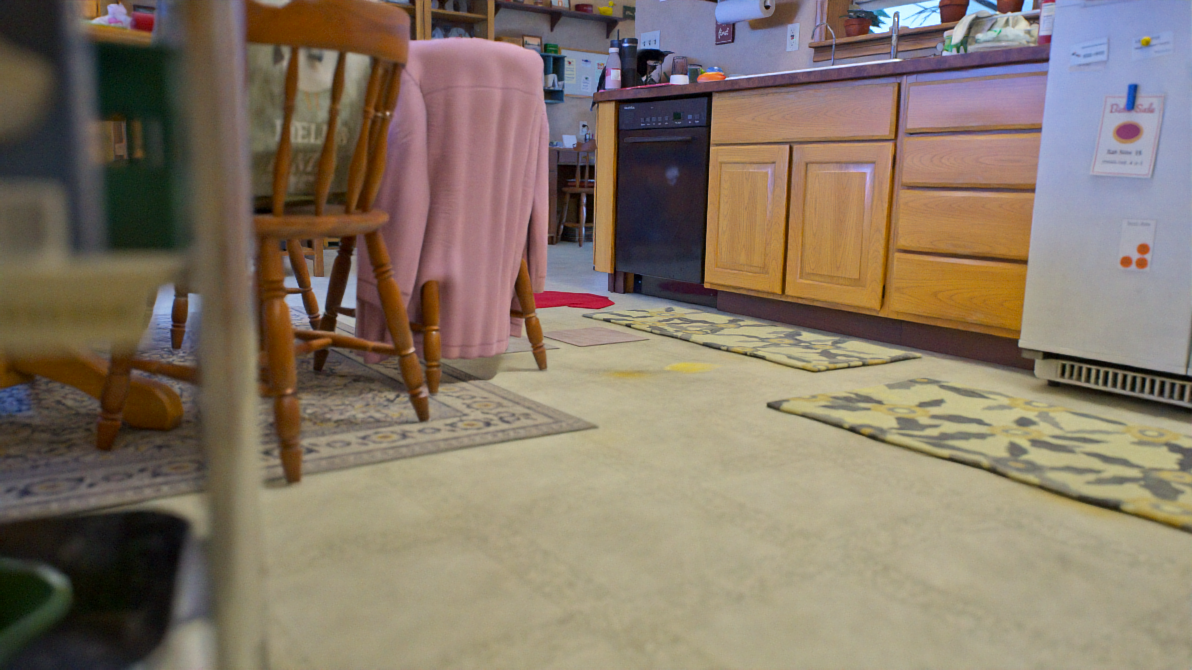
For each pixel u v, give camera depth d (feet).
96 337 1.335
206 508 1.446
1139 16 7.145
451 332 7.534
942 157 9.252
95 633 2.267
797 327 11.311
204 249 1.373
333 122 5.246
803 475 5.607
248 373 2.605
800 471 5.683
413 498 5.052
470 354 7.695
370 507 4.903
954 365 9.155
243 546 1.467
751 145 11.512
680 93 12.374
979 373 8.794
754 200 11.447
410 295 7.192
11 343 1.302
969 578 4.205
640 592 3.971
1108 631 3.747
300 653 3.415
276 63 5.301
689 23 15.237
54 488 5.027
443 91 7.028
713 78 12.099
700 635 3.612
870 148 9.956
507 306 7.976
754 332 10.706
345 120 5.979
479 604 3.827
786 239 11.145
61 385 7.356
